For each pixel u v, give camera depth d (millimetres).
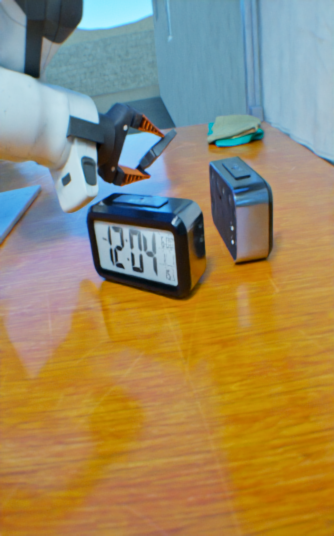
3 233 594
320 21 651
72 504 217
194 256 371
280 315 340
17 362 336
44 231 598
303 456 222
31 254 531
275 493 206
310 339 308
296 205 546
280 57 914
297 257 422
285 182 635
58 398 293
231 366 297
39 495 224
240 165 448
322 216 503
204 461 231
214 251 461
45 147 439
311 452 223
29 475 236
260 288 381
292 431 238
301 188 602
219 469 225
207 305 370
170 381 293
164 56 7114
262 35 1032
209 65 2530
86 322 374
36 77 442
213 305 369
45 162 460
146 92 13225
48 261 503
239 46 1699
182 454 237
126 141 1118
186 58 3750
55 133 437
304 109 803
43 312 400
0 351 352
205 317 355
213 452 235
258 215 395
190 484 219
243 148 863
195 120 3638
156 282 390
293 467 217
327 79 671
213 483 217
